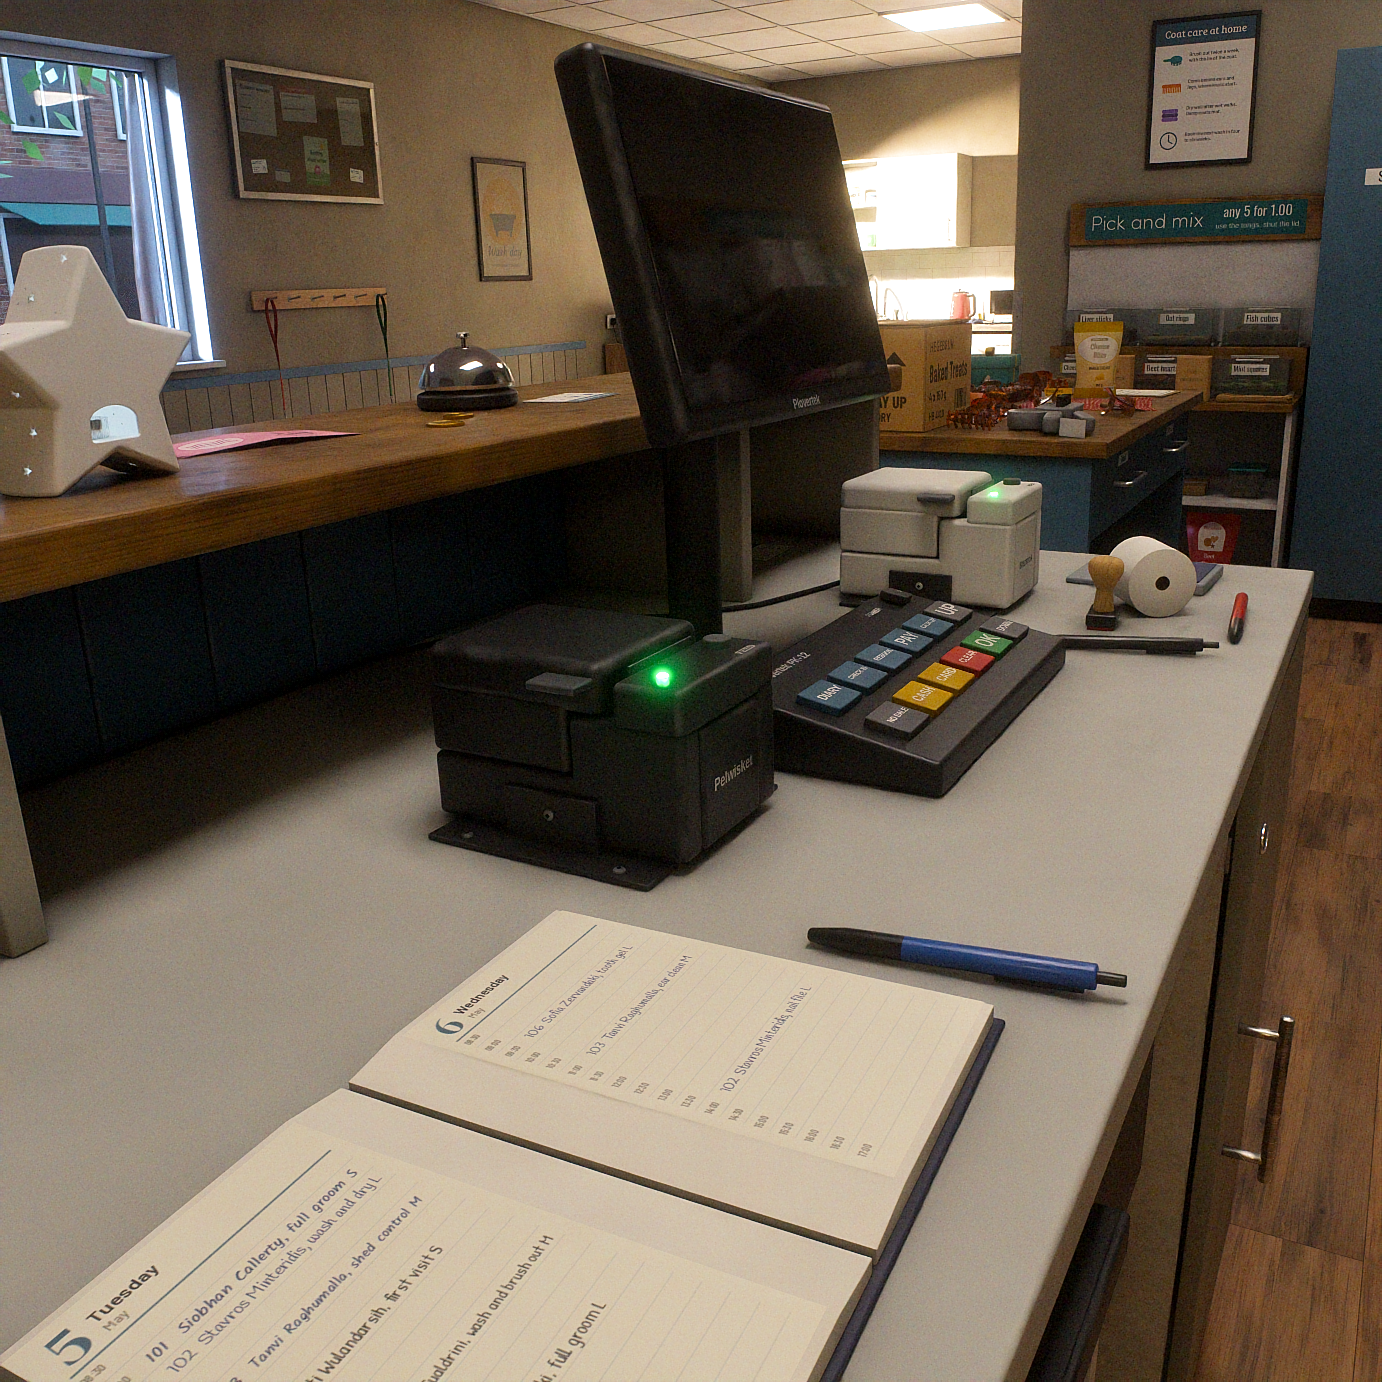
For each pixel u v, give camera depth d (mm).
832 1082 452
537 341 7289
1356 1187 1669
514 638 689
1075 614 1120
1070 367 4568
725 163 800
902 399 2515
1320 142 4403
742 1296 354
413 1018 524
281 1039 511
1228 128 4526
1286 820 2819
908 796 735
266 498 654
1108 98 4709
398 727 883
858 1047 473
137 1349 342
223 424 5418
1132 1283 1122
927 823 697
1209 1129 1065
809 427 1469
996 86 8569
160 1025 523
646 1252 372
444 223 6479
